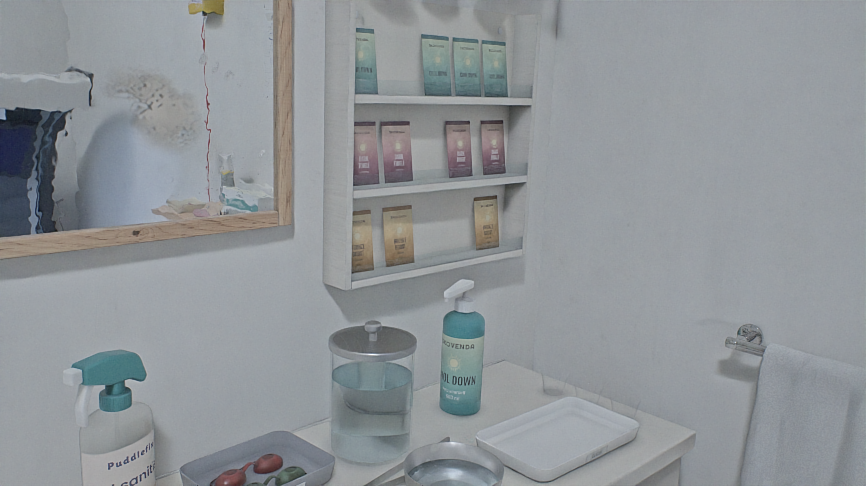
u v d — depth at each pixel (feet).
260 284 3.525
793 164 3.793
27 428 2.905
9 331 2.799
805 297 3.826
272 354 3.642
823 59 3.637
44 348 2.897
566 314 4.912
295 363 3.748
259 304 3.540
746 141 3.947
